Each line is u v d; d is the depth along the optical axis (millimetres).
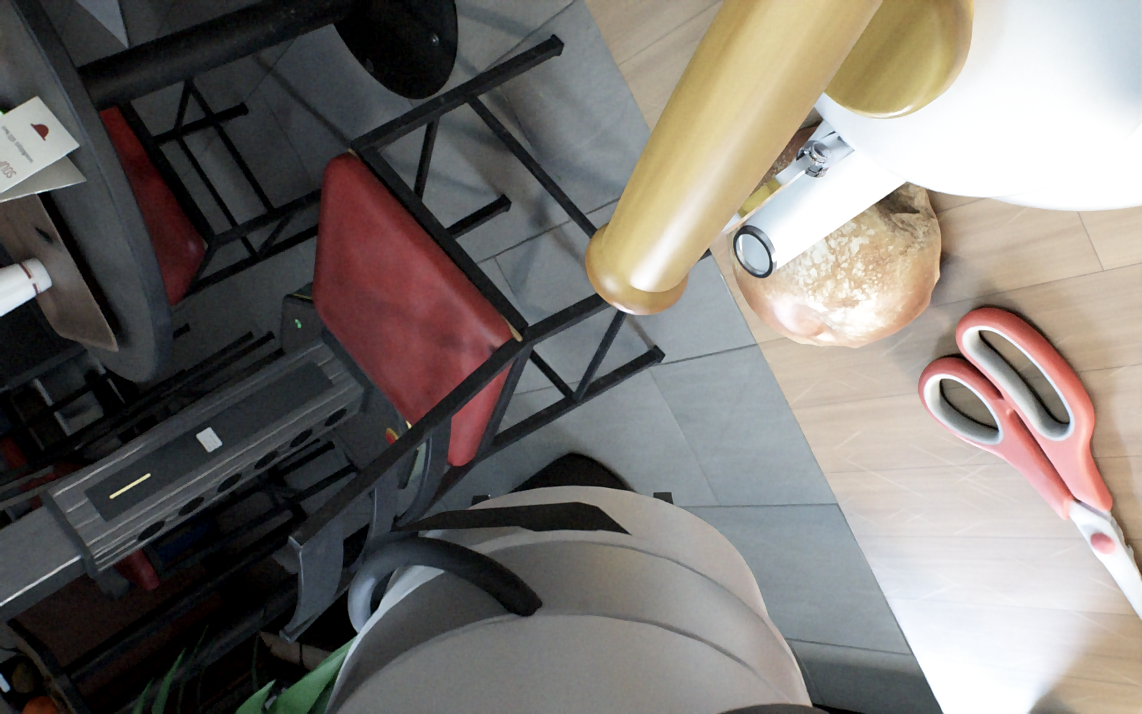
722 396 1886
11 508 4904
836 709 2101
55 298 1894
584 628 134
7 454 3711
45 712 3146
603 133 1772
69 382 5479
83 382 5514
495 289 1478
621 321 1638
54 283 1838
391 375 1697
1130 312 423
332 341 2355
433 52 1977
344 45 2236
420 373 1613
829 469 601
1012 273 453
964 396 505
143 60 1737
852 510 604
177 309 4087
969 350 475
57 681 2604
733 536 2077
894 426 548
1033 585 532
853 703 2058
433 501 1684
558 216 1979
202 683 4551
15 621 3312
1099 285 427
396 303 1555
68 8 3334
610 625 135
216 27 1811
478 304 1444
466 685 126
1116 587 495
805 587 1986
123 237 1402
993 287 463
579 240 1968
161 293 1477
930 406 508
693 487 2095
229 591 5774
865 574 1839
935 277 473
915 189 457
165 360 1626
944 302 486
